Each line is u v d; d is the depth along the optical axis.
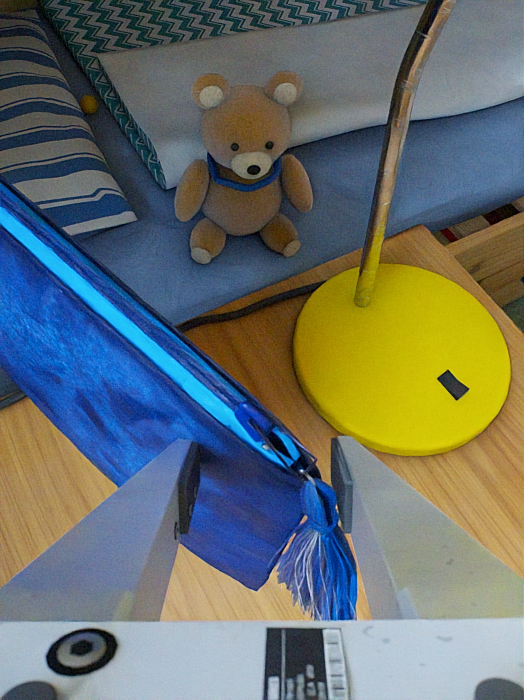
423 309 0.447
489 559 0.108
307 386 0.417
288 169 0.803
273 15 1.197
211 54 1.057
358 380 0.415
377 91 1.022
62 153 0.860
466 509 0.392
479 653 0.070
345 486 0.148
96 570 0.105
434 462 0.408
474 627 0.075
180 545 0.369
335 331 0.436
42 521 0.371
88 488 0.384
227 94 0.707
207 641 0.073
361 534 0.135
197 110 0.971
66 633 0.074
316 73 1.046
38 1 1.194
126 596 0.093
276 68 1.046
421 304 0.451
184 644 0.072
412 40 0.287
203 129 0.734
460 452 0.413
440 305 0.453
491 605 0.090
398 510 0.129
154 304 0.843
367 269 0.415
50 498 0.379
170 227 0.912
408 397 0.409
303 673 0.067
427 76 1.062
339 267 0.495
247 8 1.203
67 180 0.842
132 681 0.066
